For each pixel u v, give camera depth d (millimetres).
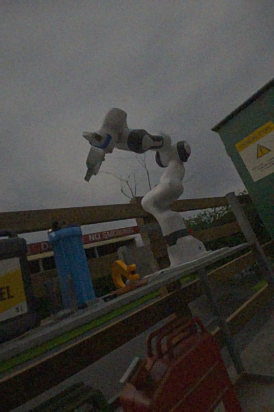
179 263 913
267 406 873
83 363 789
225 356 1622
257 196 2005
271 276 991
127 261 1089
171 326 785
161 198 999
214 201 1897
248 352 1563
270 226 1939
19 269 538
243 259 1776
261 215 1989
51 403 533
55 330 399
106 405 508
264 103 1921
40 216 921
